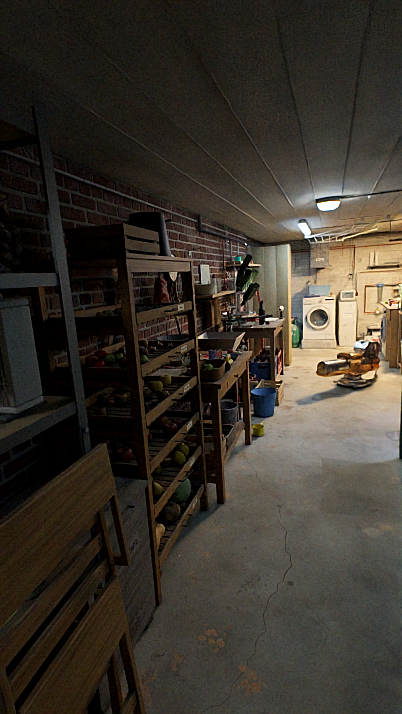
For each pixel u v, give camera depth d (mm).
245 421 3438
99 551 1101
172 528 2138
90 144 1759
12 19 940
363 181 2906
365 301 7685
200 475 2495
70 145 1763
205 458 2645
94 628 981
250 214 4104
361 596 1829
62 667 870
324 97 1445
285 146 1961
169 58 1128
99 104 1386
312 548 2150
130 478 1676
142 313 1658
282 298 6056
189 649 1622
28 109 1392
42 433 1797
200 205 3397
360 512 2437
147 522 1686
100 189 2237
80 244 1596
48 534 833
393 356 5732
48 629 886
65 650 887
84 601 995
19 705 1322
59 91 1272
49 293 1834
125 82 1247
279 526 2347
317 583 1914
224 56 1131
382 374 5476
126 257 1504
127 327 1574
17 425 877
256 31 1028
